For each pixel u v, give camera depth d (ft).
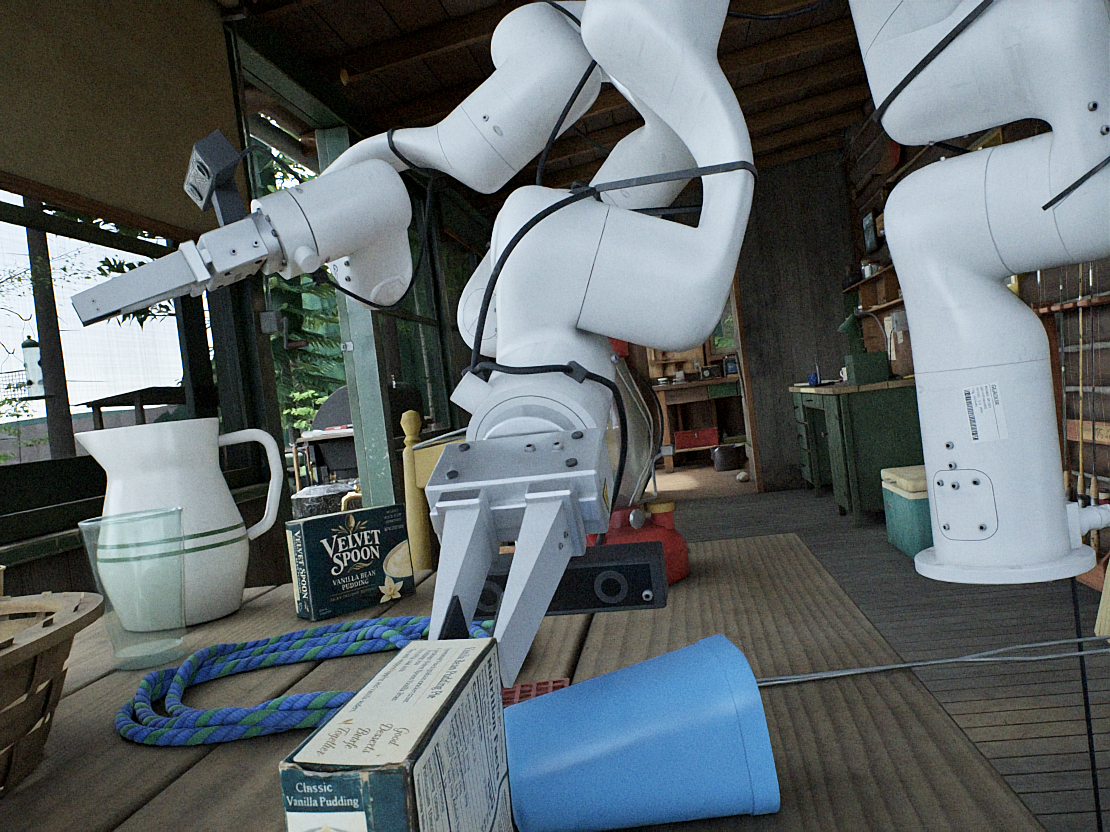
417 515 4.883
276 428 8.464
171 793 1.511
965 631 9.905
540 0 3.046
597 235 1.709
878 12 2.145
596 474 1.434
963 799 1.165
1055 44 1.931
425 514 4.911
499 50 3.006
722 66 14.710
